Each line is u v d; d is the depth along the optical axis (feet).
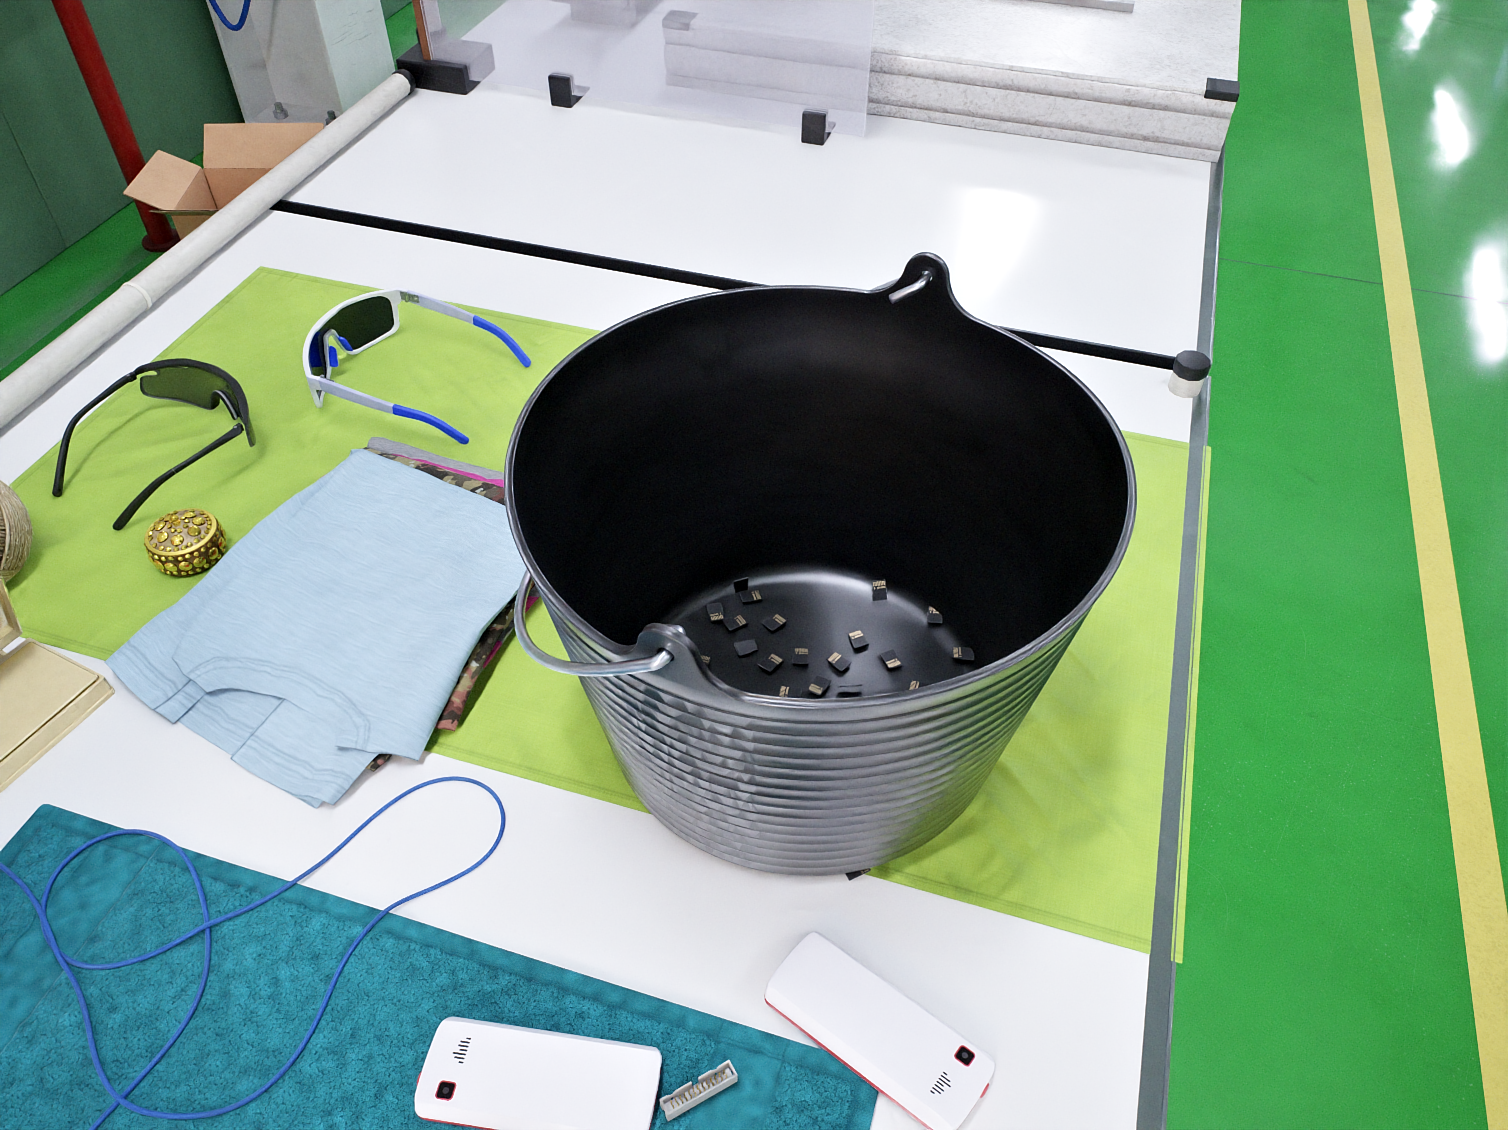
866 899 2.224
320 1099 1.947
